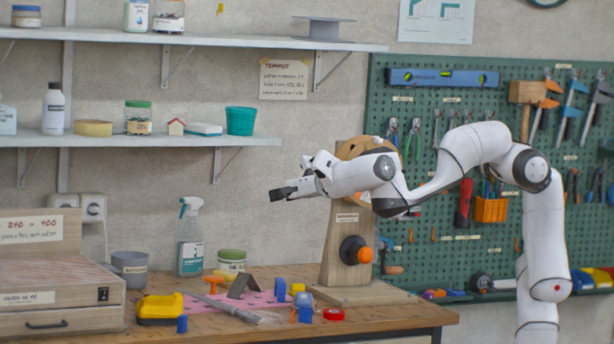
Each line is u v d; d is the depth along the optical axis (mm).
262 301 3711
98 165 3880
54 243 3517
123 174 3923
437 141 4432
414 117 4370
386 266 4418
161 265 4035
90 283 3263
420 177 4423
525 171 3433
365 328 3592
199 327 3418
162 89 3937
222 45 3732
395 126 4313
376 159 3267
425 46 4369
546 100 4592
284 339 3516
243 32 4035
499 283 4629
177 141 3747
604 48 4747
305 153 4216
